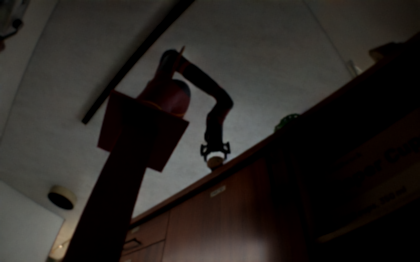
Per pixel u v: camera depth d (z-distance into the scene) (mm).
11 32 966
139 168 580
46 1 2021
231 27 2415
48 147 3734
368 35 1182
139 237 1131
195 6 2298
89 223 423
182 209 1012
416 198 399
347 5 1163
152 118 679
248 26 2394
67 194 4169
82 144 3621
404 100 665
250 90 2871
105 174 521
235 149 3475
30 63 2756
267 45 2507
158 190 4195
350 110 710
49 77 2885
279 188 695
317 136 785
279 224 613
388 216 440
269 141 819
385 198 513
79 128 3415
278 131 815
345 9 1244
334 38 2146
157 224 1085
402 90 644
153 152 762
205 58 2656
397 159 542
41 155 3883
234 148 3464
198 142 3434
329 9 1571
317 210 690
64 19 2398
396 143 568
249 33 2440
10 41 1917
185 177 3922
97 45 2601
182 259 804
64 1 2266
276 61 2614
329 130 765
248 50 2561
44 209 5045
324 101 724
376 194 540
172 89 867
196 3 2278
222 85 2856
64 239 6169
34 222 4689
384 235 496
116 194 499
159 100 792
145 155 619
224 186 901
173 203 1071
